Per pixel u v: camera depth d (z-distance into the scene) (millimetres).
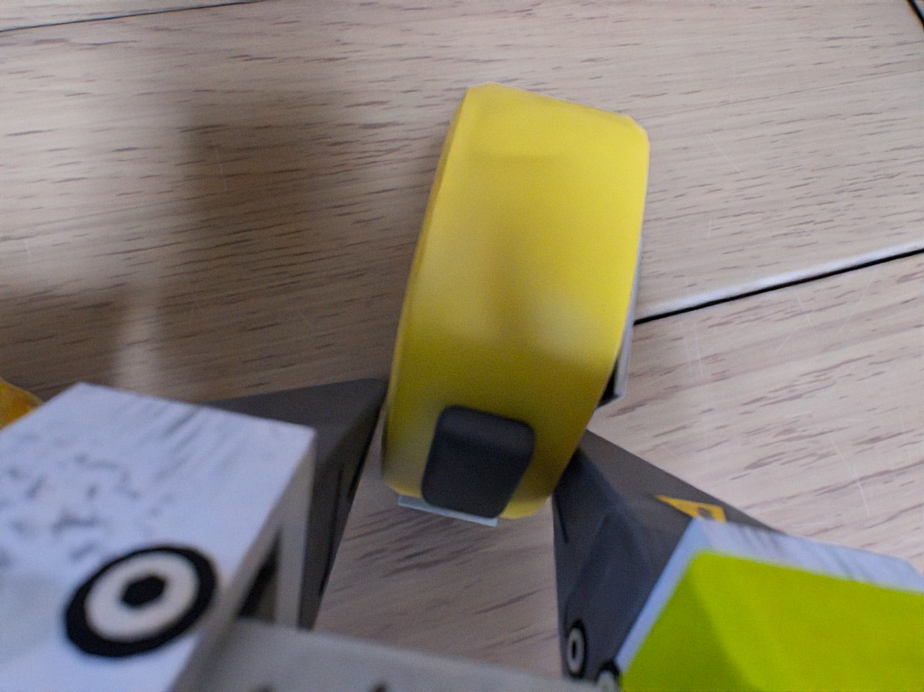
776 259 161
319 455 59
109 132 151
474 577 126
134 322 136
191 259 142
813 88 183
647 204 162
